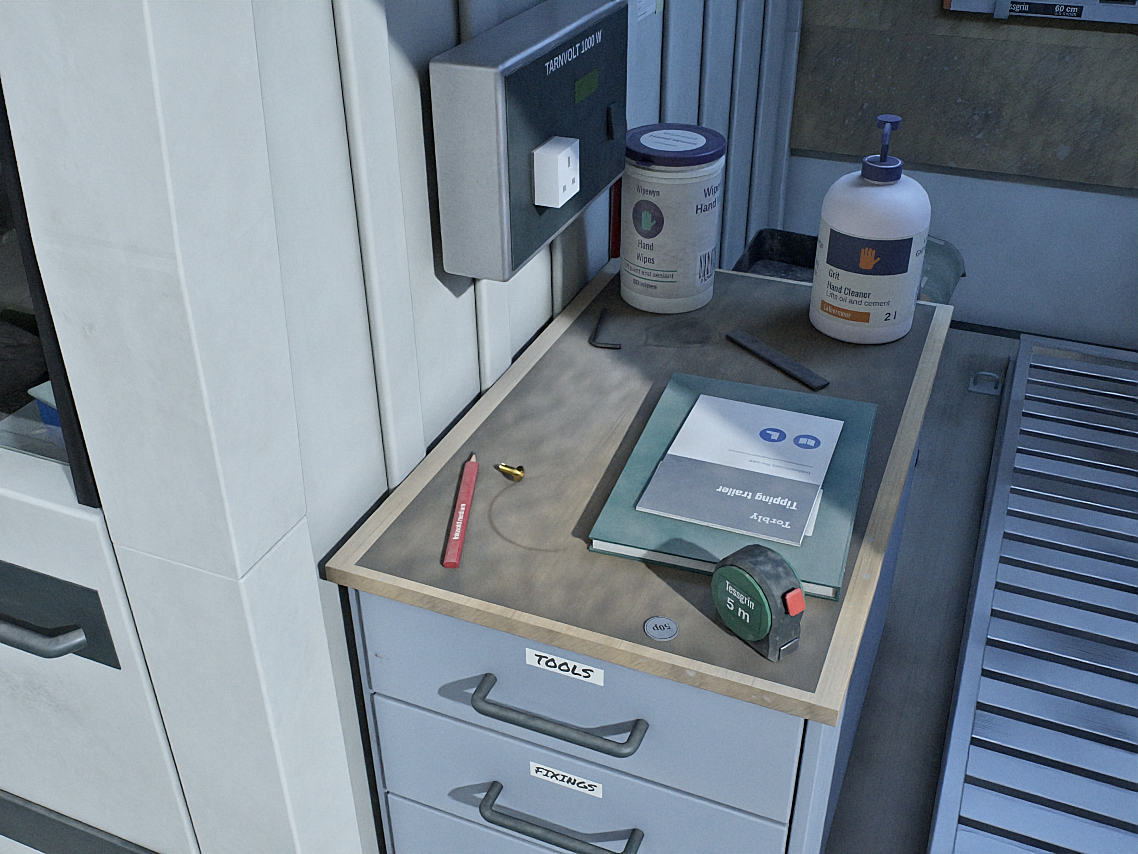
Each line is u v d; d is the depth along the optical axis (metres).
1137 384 2.059
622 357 1.278
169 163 0.683
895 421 1.158
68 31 0.668
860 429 1.117
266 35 0.782
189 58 0.681
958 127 2.278
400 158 0.982
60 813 1.163
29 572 0.950
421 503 1.044
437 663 0.999
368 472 1.042
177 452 0.799
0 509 0.921
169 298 0.728
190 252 0.717
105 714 1.024
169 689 0.960
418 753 1.079
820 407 1.153
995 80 2.207
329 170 0.885
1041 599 1.576
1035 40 2.144
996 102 2.226
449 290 1.121
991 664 1.449
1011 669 1.441
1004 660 1.455
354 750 1.131
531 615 0.913
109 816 1.124
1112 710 1.400
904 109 2.301
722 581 0.873
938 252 2.173
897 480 1.070
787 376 1.238
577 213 1.170
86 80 0.678
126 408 0.798
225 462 0.795
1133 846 1.216
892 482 1.067
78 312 0.768
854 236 1.233
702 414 1.136
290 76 0.816
